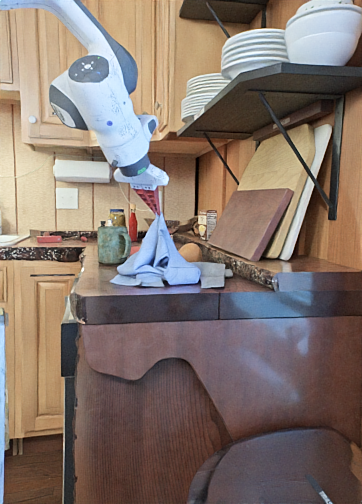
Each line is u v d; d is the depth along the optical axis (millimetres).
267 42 981
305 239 1240
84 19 776
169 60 1605
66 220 2391
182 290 881
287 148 1207
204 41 1617
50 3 767
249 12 1540
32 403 1836
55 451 1964
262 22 1507
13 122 2293
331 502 676
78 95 708
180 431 926
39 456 1929
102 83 693
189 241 1797
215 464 765
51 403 1852
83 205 2400
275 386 915
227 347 885
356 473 750
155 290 877
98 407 885
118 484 911
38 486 1736
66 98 752
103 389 883
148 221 2333
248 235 1156
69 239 2180
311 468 756
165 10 1602
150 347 853
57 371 1842
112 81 702
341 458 790
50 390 1845
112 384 886
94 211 2416
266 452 797
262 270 942
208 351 878
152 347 854
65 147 2325
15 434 1856
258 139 1480
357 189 969
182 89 1619
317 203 1174
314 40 875
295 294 898
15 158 2313
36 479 1777
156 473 925
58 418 1864
